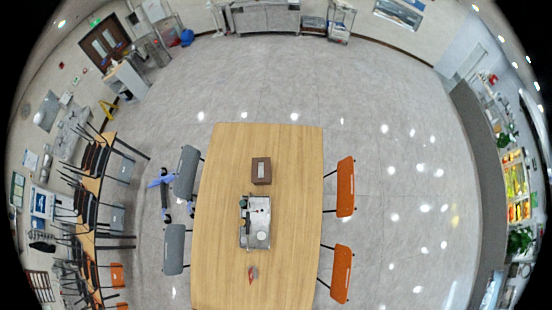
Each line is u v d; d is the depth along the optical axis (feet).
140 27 6.190
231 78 7.229
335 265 2.635
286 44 8.235
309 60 7.569
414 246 4.371
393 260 4.311
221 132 3.314
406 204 4.959
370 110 6.369
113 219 3.371
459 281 3.080
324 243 4.744
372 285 4.083
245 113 6.414
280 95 6.678
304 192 2.856
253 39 8.647
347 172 2.918
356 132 5.994
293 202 2.806
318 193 2.840
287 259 2.488
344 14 7.213
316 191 2.853
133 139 6.410
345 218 4.971
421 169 5.380
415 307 3.320
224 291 2.287
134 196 5.386
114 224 3.374
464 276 3.073
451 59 6.124
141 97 7.290
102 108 6.074
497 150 2.971
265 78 7.097
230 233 2.655
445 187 5.011
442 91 7.345
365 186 5.285
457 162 5.381
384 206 5.009
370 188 5.252
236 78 7.204
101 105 5.818
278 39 8.513
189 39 8.870
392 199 5.068
